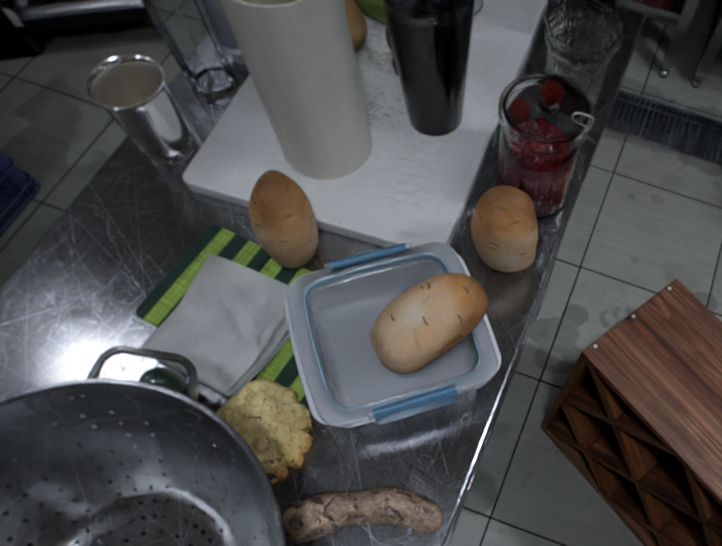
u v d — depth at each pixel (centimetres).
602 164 169.7
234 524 41.3
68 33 177.7
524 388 140.8
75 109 166.2
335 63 44.7
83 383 35.3
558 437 131.2
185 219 54.5
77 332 49.4
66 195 154.7
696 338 92.3
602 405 103.8
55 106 166.2
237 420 45.7
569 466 134.0
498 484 131.4
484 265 54.4
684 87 184.2
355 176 55.7
